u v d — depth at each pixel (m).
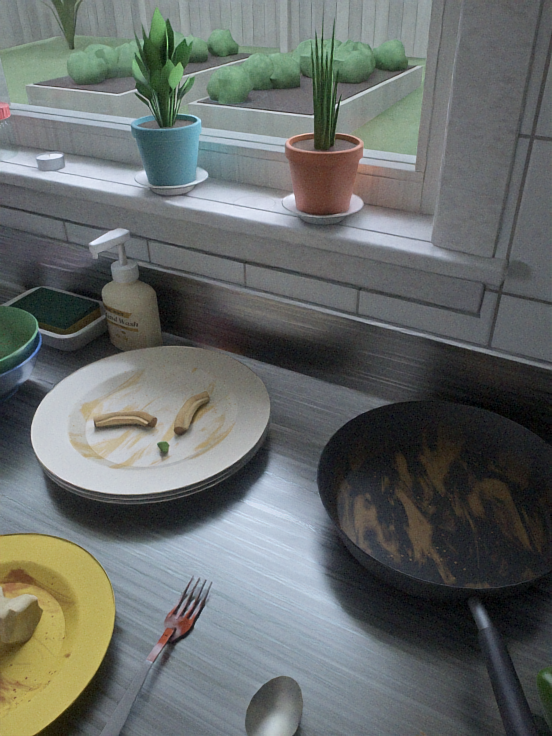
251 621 0.516
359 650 0.494
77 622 0.500
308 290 0.750
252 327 0.809
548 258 0.594
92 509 0.620
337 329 0.744
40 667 0.480
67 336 0.833
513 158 0.563
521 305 0.630
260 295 0.777
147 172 0.770
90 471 0.622
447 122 0.585
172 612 0.519
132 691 0.458
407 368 0.723
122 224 0.843
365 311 0.725
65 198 0.872
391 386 0.748
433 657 0.488
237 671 0.481
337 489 0.628
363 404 0.753
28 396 0.775
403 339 0.706
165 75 0.711
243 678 0.476
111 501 0.601
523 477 0.637
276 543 0.582
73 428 0.684
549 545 0.569
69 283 0.948
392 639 0.501
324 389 0.779
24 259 0.972
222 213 0.727
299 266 0.736
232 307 0.809
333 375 0.783
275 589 0.541
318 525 0.599
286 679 0.466
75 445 0.658
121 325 0.825
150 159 0.749
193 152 0.759
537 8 0.496
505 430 0.652
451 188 0.604
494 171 0.574
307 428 0.718
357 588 0.541
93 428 0.696
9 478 0.657
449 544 0.572
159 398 0.740
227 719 0.451
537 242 0.591
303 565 0.561
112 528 0.600
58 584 0.533
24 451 0.691
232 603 0.530
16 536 0.567
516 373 0.658
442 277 0.655
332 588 0.541
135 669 0.483
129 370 0.769
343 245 0.666
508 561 0.556
